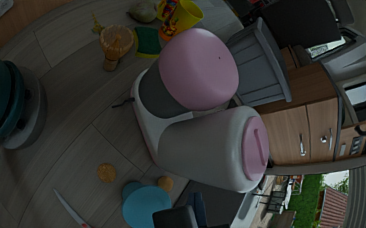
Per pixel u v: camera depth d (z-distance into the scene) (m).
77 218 0.149
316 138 0.397
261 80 0.414
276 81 0.379
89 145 0.210
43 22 0.149
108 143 0.233
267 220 2.586
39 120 0.136
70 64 0.204
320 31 0.452
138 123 0.277
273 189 2.868
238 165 0.117
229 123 0.132
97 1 0.244
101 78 0.244
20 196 0.082
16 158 0.102
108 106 0.245
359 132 0.168
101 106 0.237
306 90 0.401
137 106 0.245
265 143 0.156
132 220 0.155
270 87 0.409
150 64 0.319
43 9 0.129
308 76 0.433
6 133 0.063
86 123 0.214
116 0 0.282
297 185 3.602
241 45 0.369
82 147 0.201
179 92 0.153
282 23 0.678
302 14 0.486
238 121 0.131
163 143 0.227
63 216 0.136
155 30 0.313
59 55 0.188
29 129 0.113
